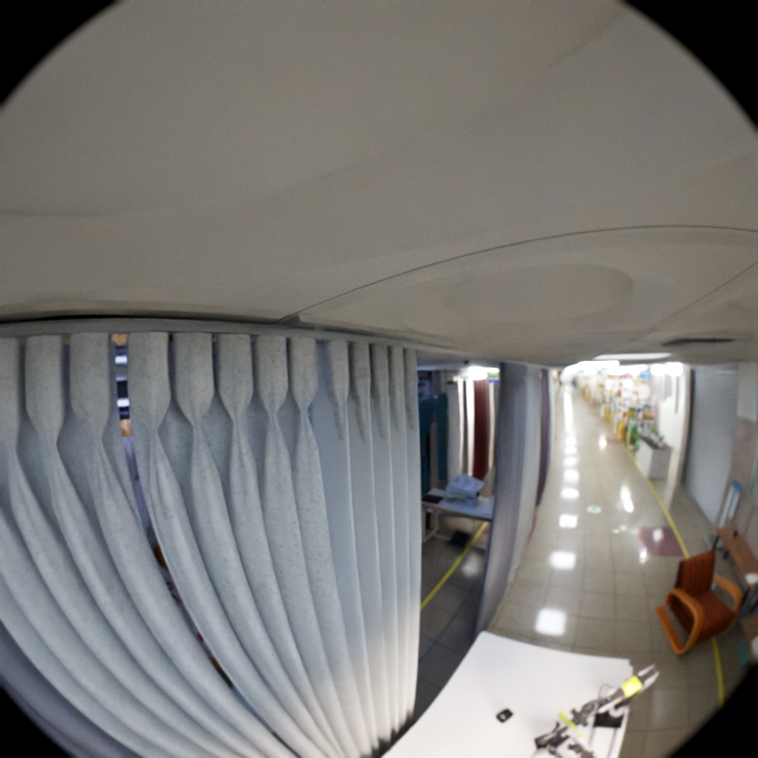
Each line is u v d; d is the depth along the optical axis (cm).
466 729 57.5
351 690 45.4
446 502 347.8
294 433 44.6
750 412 107.6
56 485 14.7
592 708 29.8
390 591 59.8
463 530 387.6
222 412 36.0
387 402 56.7
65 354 19.0
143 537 24.1
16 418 11.5
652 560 182.3
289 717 33.6
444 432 404.4
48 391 14.6
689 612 68.9
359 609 49.5
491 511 305.1
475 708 69.8
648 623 105.1
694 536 169.1
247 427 40.9
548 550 289.0
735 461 131.7
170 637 20.2
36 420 13.8
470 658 106.8
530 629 170.6
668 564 159.1
